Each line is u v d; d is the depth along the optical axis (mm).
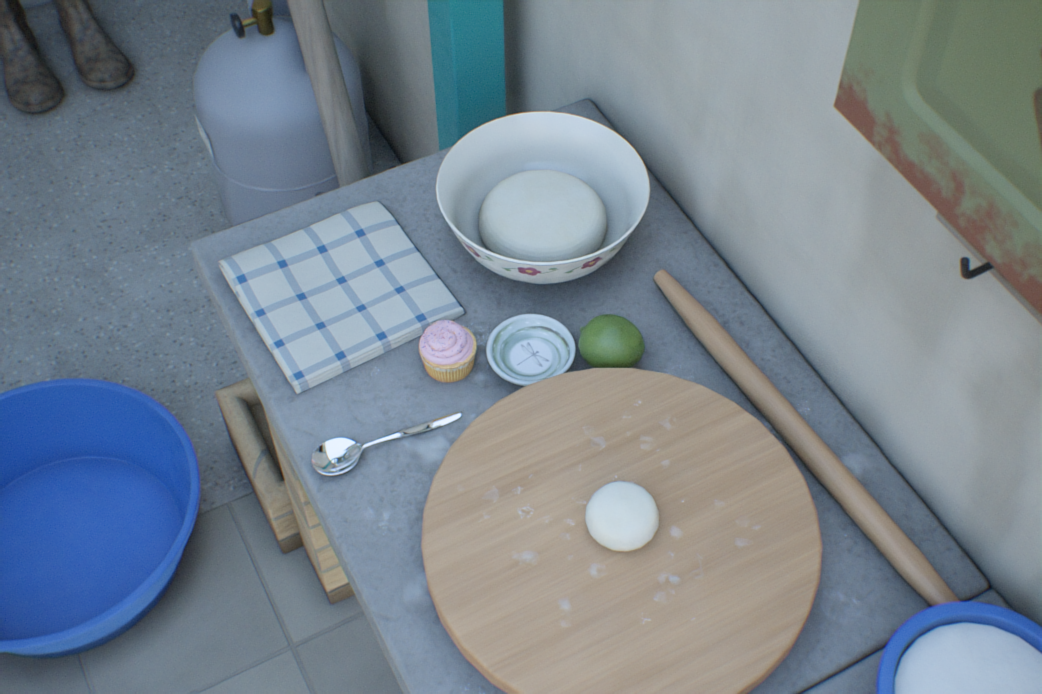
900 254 1181
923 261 1153
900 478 1314
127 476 2216
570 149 1528
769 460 1260
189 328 2423
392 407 1364
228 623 2052
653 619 1155
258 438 2085
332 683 1991
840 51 1146
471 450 1266
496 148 1517
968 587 1237
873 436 1351
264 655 2019
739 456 1263
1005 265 782
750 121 1334
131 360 2376
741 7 1267
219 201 2629
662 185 1585
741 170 1391
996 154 755
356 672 2002
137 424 2169
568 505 1228
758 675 1124
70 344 2398
